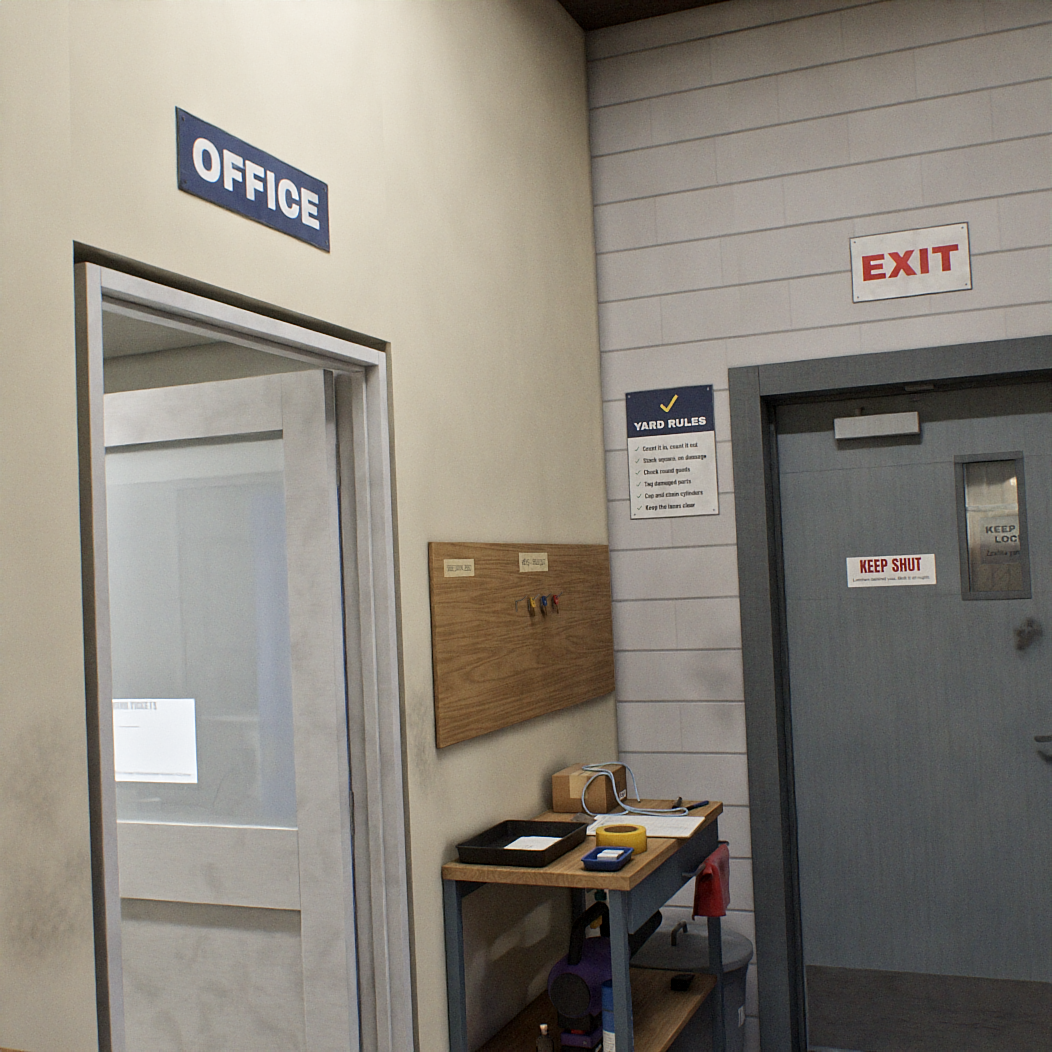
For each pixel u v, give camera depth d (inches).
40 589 65.37
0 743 62.20
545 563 131.79
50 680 65.66
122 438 108.46
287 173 89.83
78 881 66.67
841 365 142.75
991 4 137.47
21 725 63.58
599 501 151.30
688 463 149.94
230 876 103.53
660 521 151.30
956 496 143.62
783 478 151.62
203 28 81.43
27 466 64.99
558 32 147.06
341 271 96.57
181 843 105.35
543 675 129.55
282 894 101.71
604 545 150.31
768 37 147.27
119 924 69.41
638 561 152.28
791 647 150.82
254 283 85.43
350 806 101.33
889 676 146.25
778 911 144.26
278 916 102.42
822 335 144.13
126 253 73.20
